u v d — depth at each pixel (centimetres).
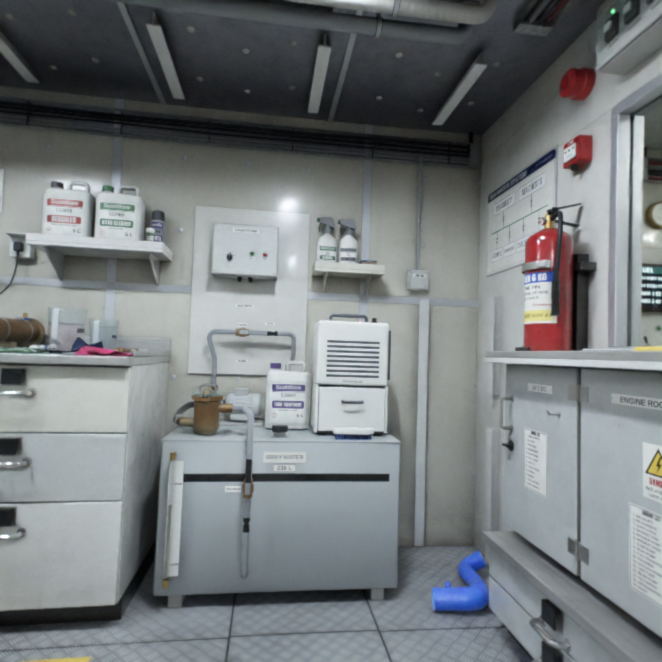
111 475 161.1
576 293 162.2
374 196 242.5
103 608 165.7
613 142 153.5
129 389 164.0
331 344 196.2
